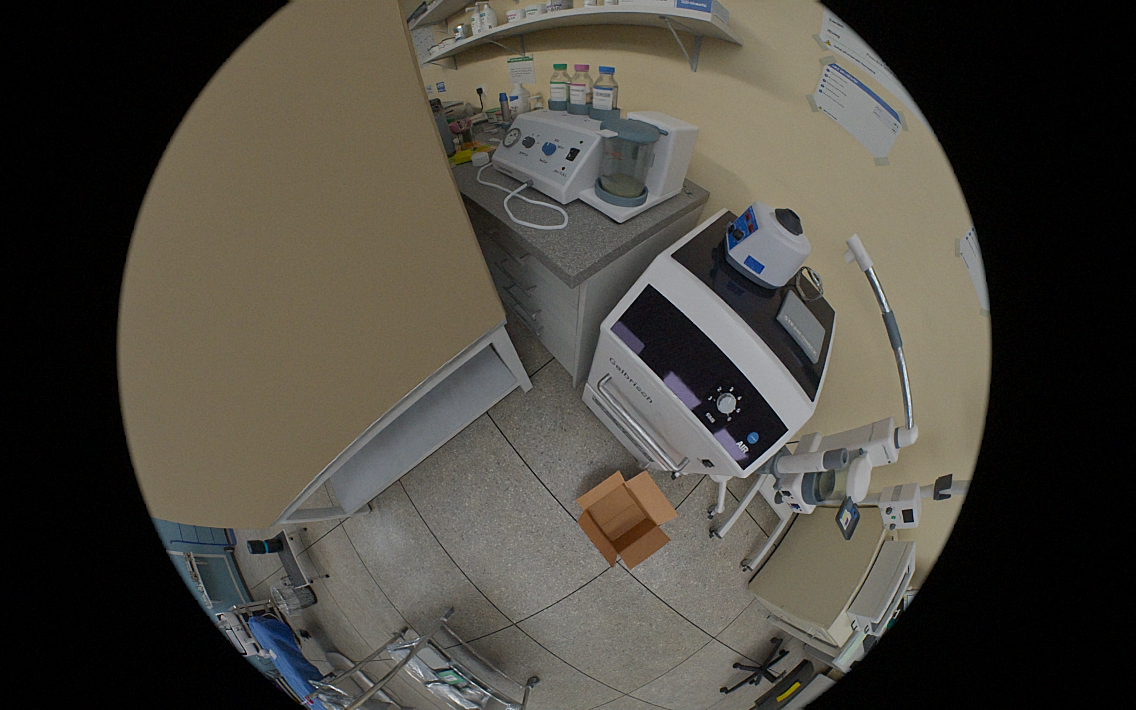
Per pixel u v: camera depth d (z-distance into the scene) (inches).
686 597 28.59
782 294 14.64
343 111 4.11
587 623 28.29
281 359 8.92
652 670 19.08
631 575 32.78
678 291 16.07
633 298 17.80
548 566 34.74
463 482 42.04
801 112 6.87
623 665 21.27
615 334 18.66
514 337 54.16
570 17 9.15
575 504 39.83
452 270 15.31
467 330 21.20
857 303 12.62
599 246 18.03
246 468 8.32
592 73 19.42
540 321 37.61
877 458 7.42
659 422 21.36
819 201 11.60
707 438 15.46
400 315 14.71
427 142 7.94
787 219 10.57
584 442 44.56
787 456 12.31
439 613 28.69
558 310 28.20
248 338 6.35
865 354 13.30
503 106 18.47
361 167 6.70
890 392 10.11
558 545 36.57
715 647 19.15
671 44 10.03
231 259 3.81
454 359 23.33
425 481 41.99
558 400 48.12
